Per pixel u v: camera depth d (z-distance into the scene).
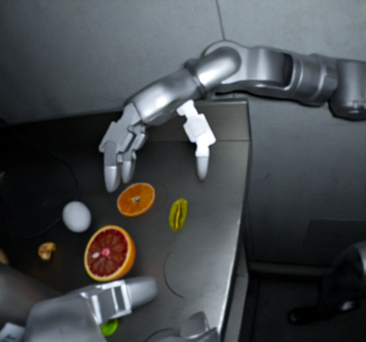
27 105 0.596
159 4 0.333
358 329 0.772
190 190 0.373
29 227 0.408
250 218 0.744
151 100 0.252
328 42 0.309
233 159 0.392
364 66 0.257
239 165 0.380
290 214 0.672
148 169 0.428
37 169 0.530
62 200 0.433
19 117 0.648
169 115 0.286
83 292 0.145
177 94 0.257
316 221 0.655
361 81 0.258
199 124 0.281
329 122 0.413
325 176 0.520
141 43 0.393
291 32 0.316
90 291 0.147
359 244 0.408
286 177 0.559
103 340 0.087
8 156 0.624
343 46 0.306
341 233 0.672
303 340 0.818
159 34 0.373
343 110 0.284
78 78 0.485
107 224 0.369
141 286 0.182
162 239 0.328
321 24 0.293
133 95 0.254
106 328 0.253
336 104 0.287
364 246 0.395
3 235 0.412
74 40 0.413
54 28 0.399
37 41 0.429
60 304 0.107
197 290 0.269
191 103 0.279
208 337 0.107
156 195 0.383
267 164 0.543
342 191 0.542
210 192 0.360
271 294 0.984
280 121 0.445
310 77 0.261
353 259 0.405
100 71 0.458
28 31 0.413
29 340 0.075
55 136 0.550
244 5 0.306
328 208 0.607
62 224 0.392
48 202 0.440
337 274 0.449
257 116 0.451
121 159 0.286
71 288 0.307
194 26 0.349
